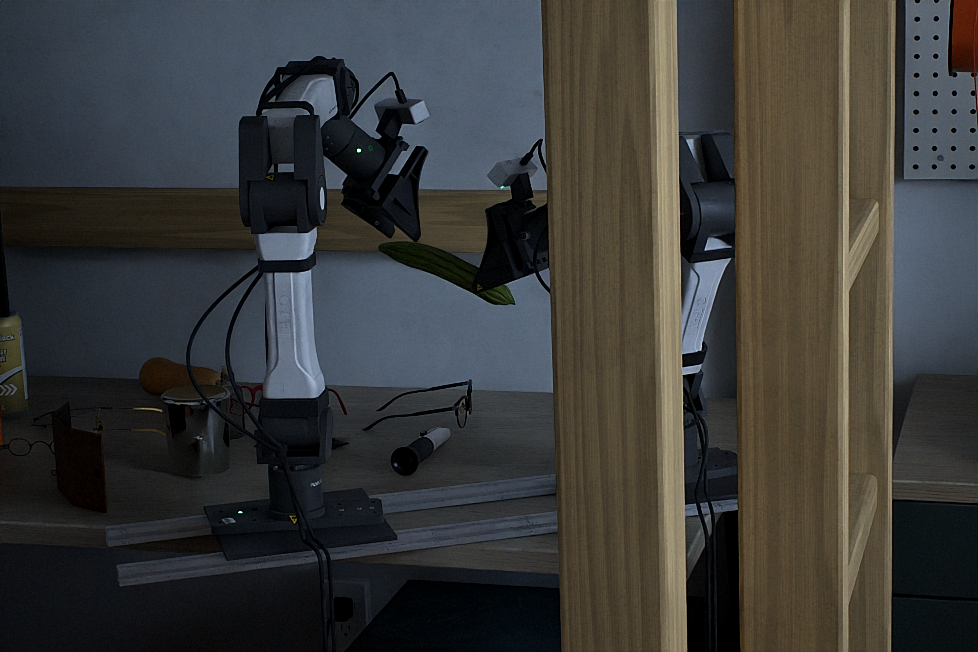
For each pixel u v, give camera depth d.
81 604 3.398
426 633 2.801
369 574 3.246
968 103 2.816
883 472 2.136
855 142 2.067
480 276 2.708
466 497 2.536
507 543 2.386
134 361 3.271
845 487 1.683
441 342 3.125
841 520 1.682
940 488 2.425
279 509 2.385
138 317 3.251
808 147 1.620
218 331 3.220
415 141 3.064
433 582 2.998
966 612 2.451
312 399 2.369
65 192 3.188
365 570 3.246
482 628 2.811
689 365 2.476
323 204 2.359
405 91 3.050
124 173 3.201
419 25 3.022
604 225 1.564
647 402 1.587
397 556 2.411
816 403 1.665
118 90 3.172
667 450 1.604
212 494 2.617
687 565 2.322
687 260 2.360
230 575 3.312
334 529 2.376
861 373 2.118
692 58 2.926
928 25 2.807
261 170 2.329
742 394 1.679
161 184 3.189
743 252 1.652
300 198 2.324
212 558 2.311
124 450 2.833
